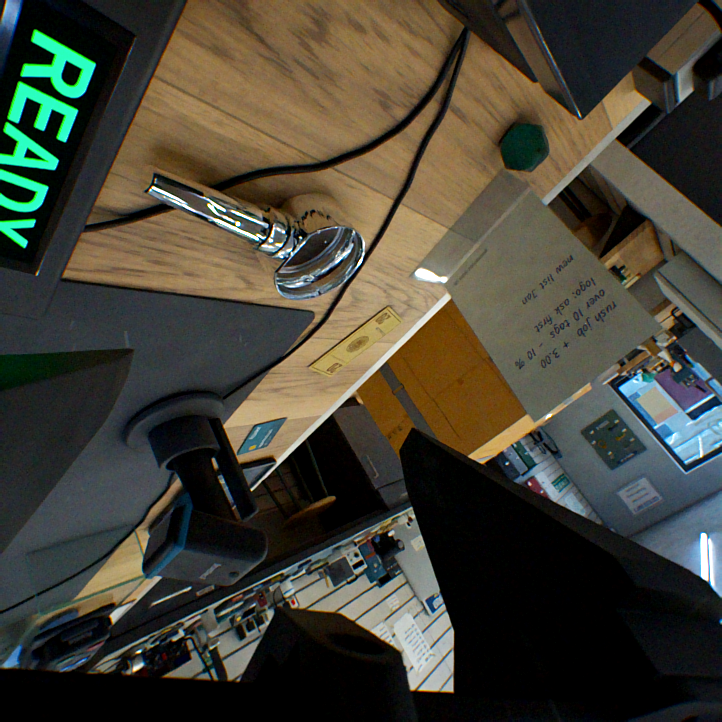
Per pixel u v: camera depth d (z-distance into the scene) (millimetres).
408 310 589
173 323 368
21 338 300
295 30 238
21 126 171
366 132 318
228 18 217
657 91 408
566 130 446
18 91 162
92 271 291
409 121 325
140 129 237
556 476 6214
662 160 1657
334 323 514
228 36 224
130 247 292
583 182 2077
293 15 232
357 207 377
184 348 402
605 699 74
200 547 383
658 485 5850
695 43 372
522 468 5293
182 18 208
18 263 211
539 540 94
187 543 377
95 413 101
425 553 3055
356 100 293
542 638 88
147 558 391
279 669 57
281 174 304
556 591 88
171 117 241
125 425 451
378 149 337
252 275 377
